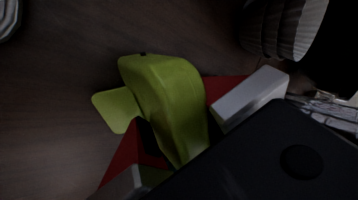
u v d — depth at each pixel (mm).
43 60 60
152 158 61
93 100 76
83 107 77
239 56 157
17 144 65
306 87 551
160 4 82
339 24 193
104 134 91
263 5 107
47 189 81
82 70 70
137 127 69
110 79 80
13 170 68
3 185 68
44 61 60
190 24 100
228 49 139
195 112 51
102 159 97
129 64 54
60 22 59
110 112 84
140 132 67
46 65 61
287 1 97
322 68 235
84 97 75
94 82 75
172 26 92
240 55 157
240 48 152
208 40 117
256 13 113
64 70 66
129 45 80
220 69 144
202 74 129
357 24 177
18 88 59
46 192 82
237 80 53
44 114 67
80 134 81
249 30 124
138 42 82
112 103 83
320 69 240
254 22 116
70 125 76
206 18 107
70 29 62
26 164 70
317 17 126
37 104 64
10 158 66
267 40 118
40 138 70
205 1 100
